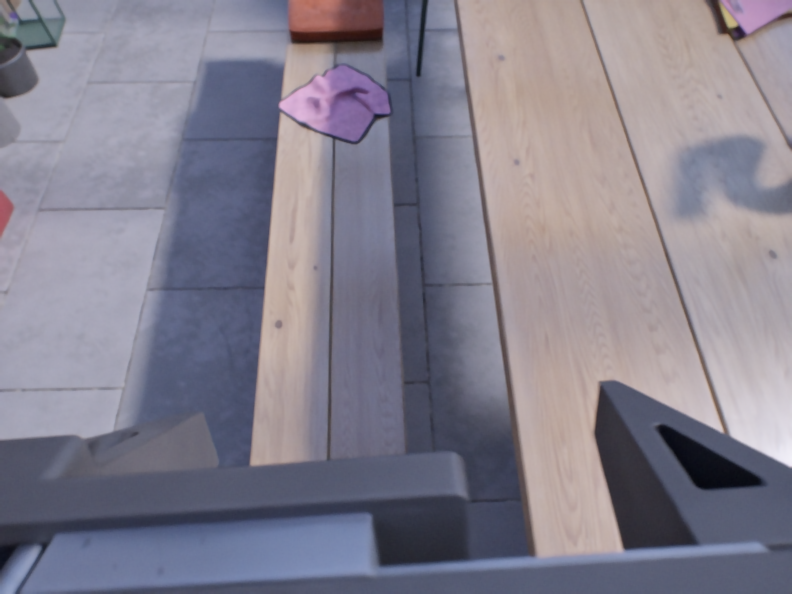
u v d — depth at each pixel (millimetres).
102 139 1838
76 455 79
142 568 62
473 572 55
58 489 71
